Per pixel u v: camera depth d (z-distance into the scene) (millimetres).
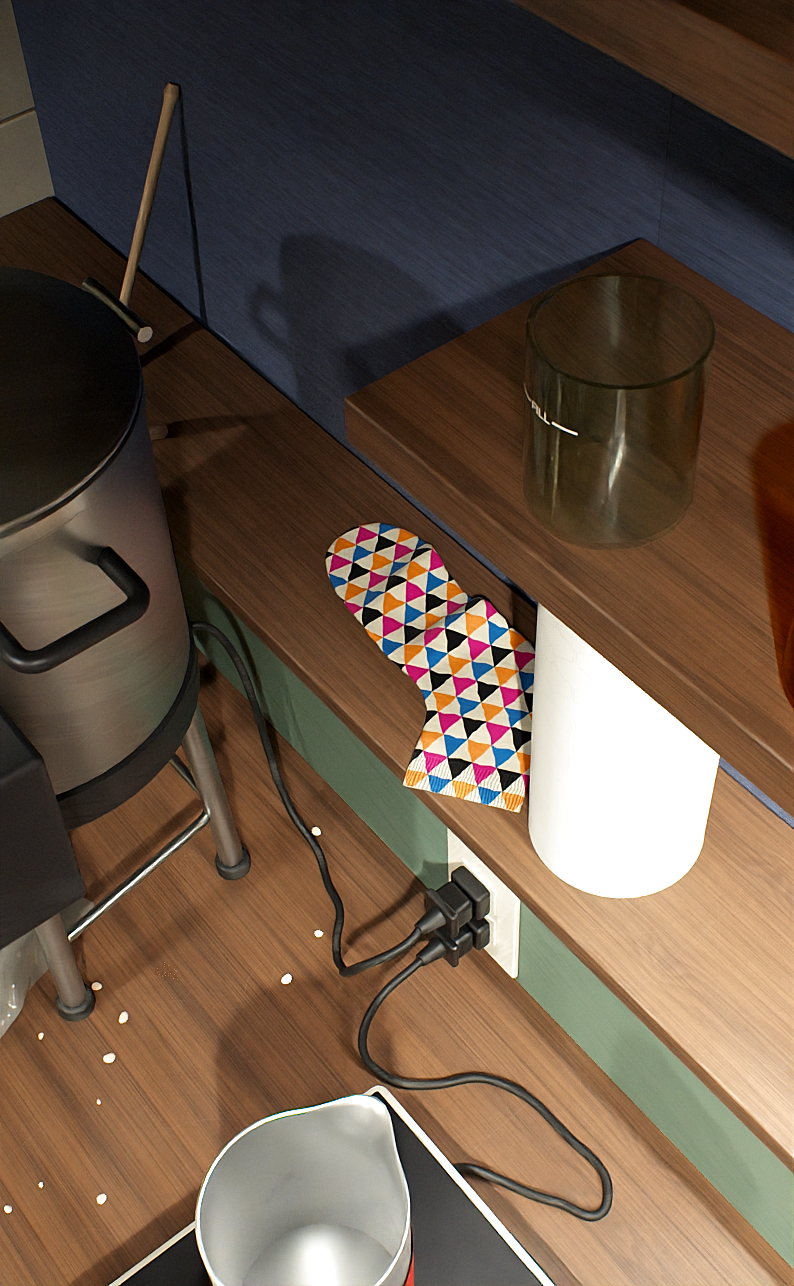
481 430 756
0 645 825
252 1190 891
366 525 1210
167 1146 1055
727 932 976
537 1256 1001
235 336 1348
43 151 1482
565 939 987
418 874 1178
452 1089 1075
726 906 988
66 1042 1106
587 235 899
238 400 1312
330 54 1018
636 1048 1014
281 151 1130
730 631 670
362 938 1153
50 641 874
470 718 1085
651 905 990
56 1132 1064
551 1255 1001
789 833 1021
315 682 1116
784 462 736
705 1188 1026
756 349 789
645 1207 1019
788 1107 902
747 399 765
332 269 1155
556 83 856
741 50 461
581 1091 1071
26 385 857
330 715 1160
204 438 1283
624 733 873
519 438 752
